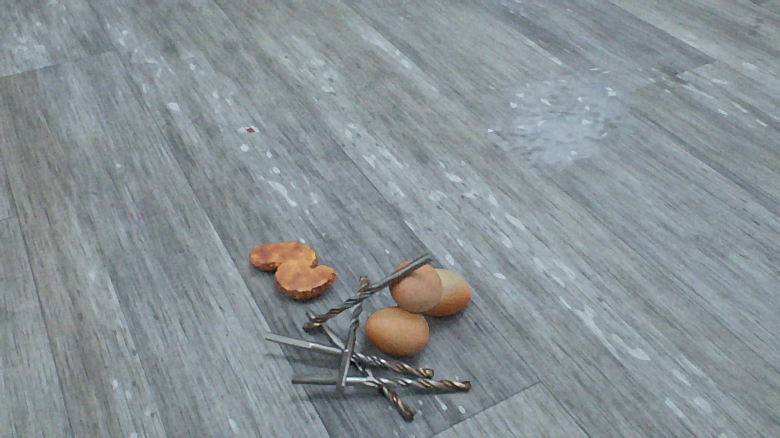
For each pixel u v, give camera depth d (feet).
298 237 2.545
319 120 3.089
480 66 3.393
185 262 2.465
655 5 3.811
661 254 2.441
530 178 2.761
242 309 2.300
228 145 2.967
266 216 2.632
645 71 3.322
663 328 2.205
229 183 2.781
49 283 2.407
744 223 2.546
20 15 3.888
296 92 3.260
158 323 2.266
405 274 2.032
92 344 2.211
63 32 3.735
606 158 2.843
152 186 2.778
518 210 2.625
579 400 2.021
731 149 2.866
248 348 2.184
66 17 3.862
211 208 2.673
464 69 3.376
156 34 3.701
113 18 3.844
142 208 2.682
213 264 2.454
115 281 2.406
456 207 2.645
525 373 2.093
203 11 3.886
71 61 3.511
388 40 3.603
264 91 3.272
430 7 3.863
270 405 2.032
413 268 2.012
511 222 2.577
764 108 3.073
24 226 2.622
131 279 2.411
